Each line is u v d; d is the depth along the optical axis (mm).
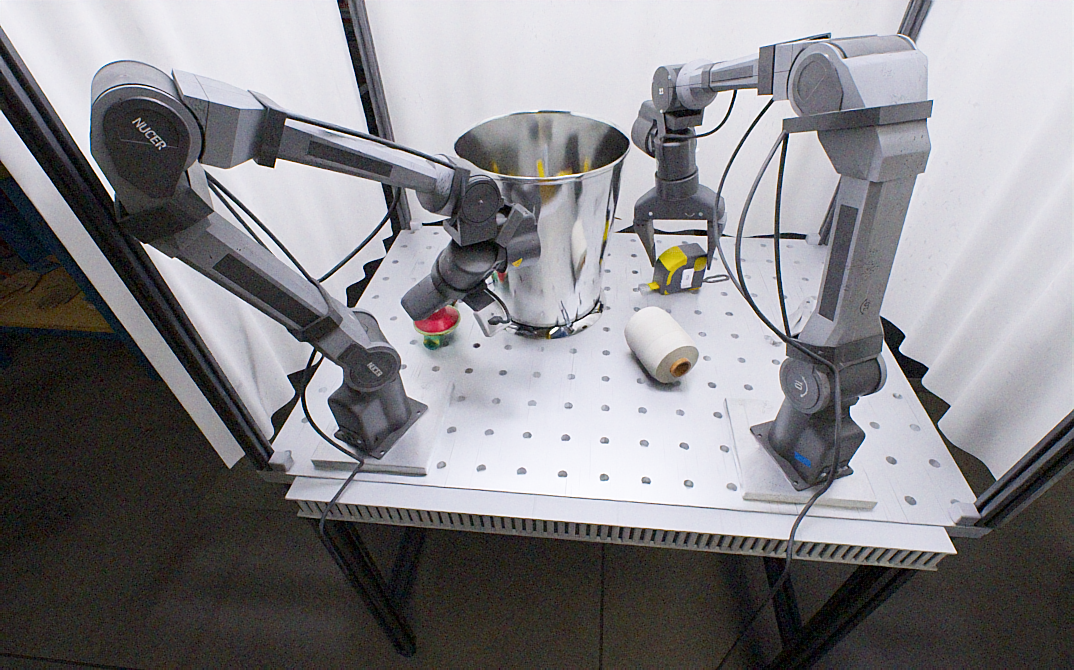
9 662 1144
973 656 1126
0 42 318
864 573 718
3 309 1713
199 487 1470
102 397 1734
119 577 1281
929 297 734
